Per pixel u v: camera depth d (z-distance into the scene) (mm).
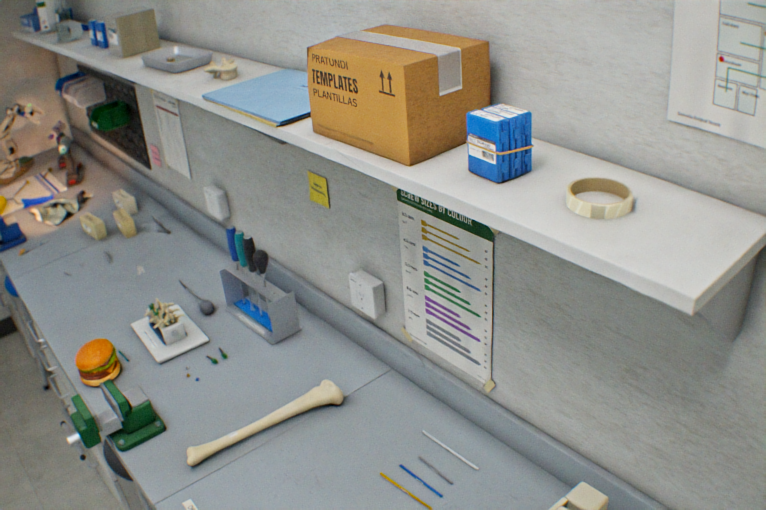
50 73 3281
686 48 817
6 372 3280
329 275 1789
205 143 2106
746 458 962
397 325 1621
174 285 2089
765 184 800
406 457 1420
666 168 915
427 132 1014
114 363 1707
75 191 2825
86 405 1443
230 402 1609
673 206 850
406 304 1552
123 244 2355
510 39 1047
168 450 1479
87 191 2810
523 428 1355
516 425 1369
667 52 844
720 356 947
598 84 953
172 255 2255
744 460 966
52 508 2486
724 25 761
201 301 1935
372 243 1574
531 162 961
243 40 1693
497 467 1372
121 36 1874
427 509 1295
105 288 2106
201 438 1508
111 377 1691
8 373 3272
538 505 1274
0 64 3086
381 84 992
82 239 2419
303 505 1326
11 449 2783
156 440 1508
